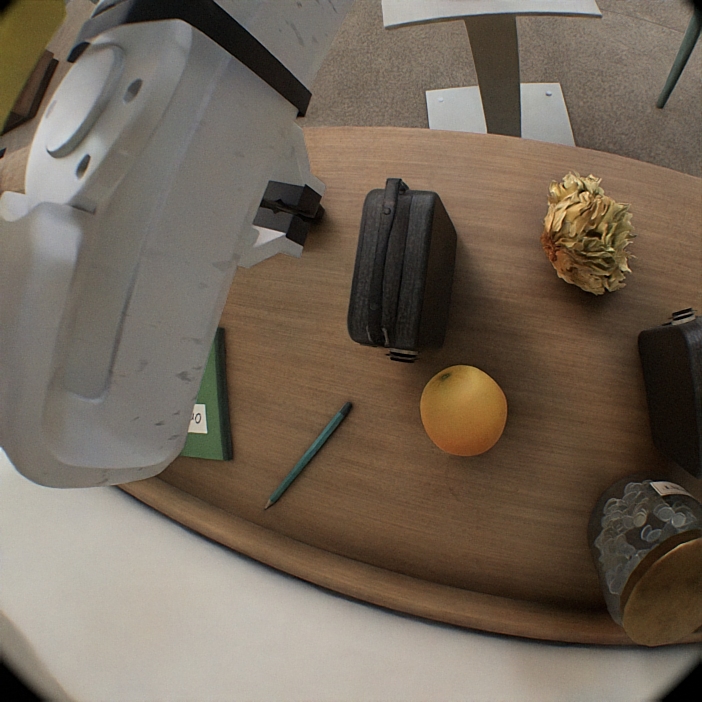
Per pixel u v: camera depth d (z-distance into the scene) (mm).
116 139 68
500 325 339
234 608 292
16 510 309
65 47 2363
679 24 939
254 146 117
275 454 406
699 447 185
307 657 249
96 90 72
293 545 382
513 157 335
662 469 282
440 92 1294
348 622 302
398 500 364
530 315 330
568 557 307
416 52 1336
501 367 338
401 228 251
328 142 396
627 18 1032
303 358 398
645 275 295
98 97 71
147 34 71
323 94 1460
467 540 340
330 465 386
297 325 401
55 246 66
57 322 71
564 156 319
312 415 394
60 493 381
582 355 314
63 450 84
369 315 240
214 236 117
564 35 1138
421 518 356
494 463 336
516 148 334
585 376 313
